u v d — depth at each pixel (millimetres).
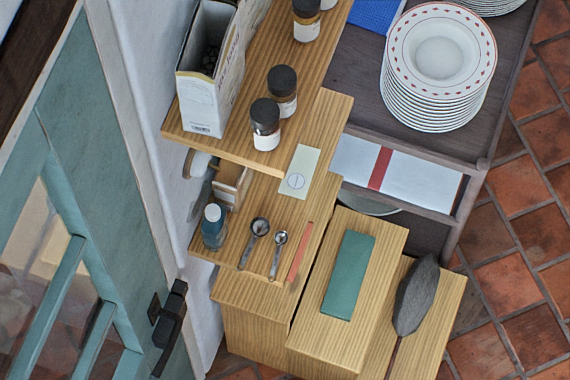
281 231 2389
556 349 3324
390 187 2962
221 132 1826
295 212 2416
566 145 3539
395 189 2961
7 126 1208
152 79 1710
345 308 2911
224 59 1694
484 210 3464
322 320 2935
